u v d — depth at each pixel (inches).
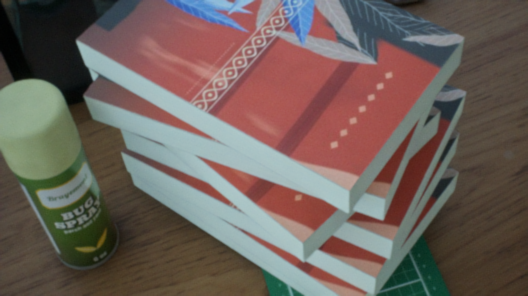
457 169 28.15
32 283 26.13
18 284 26.12
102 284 26.05
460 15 32.16
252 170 21.70
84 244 25.18
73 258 25.79
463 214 27.15
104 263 26.47
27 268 26.44
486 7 32.36
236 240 25.31
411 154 23.10
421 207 24.34
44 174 21.89
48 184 22.31
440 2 32.58
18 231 27.21
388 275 24.43
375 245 22.40
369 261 22.62
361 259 22.66
